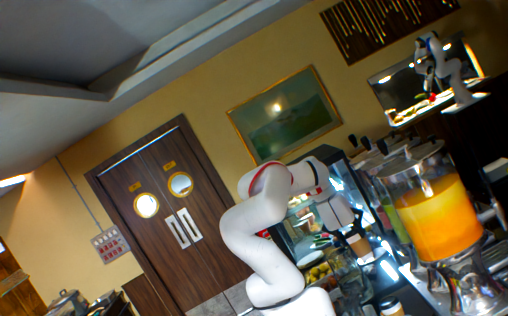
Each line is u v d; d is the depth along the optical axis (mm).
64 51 3331
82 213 5825
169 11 3829
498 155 5617
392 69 5369
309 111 5520
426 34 4691
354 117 5545
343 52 5349
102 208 5811
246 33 5065
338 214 1808
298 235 5671
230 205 5781
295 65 5407
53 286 6048
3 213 5823
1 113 2877
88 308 5820
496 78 5393
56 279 6026
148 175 5756
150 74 4496
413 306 1886
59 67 3604
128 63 4581
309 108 5512
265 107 5512
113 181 5772
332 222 1833
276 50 5367
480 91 5427
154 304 6085
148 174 5753
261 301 1522
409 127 5553
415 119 5351
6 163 4350
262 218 1381
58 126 4236
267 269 1434
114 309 5652
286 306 1550
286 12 5080
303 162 1620
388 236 2709
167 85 5464
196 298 6121
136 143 5606
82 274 6009
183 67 5004
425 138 5581
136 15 3477
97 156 5660
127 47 4162
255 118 5543
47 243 5915
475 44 5317
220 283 6073
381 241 2698
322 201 1814
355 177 3033
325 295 1523
